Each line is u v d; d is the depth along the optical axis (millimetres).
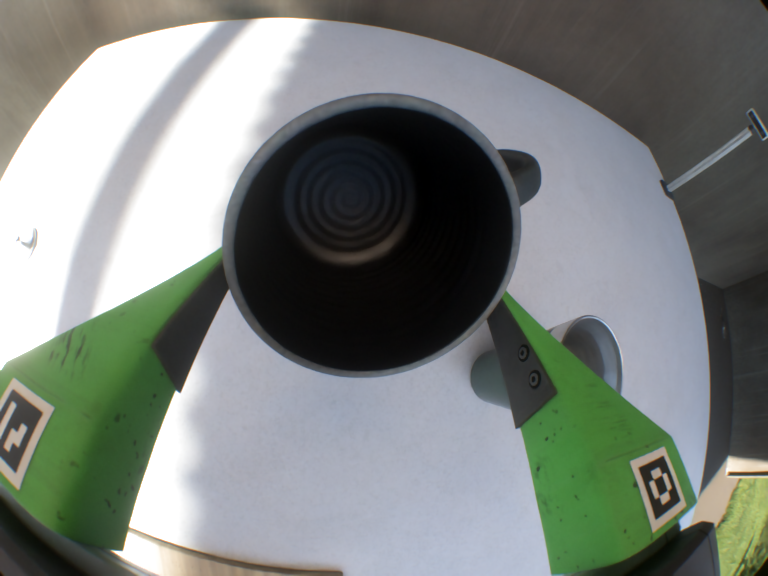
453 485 264
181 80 364
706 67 296
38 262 226
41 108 475
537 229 391
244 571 181
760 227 766
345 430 265
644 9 274
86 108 312
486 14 470
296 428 257
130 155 304
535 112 505
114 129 311
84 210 266
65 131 289
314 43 445
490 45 557
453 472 269
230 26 439
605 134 576
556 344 72
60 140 282
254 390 260
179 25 450
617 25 363
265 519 218
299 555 210
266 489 230
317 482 243
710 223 986
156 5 361
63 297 229
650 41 351
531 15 439
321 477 245
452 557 233
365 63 444
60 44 294
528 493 272
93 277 248
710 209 879
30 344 194
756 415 1055
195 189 309
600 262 406
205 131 338
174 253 282
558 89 591
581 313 364
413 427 278
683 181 522
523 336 74
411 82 446
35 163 257
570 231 408
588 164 492
